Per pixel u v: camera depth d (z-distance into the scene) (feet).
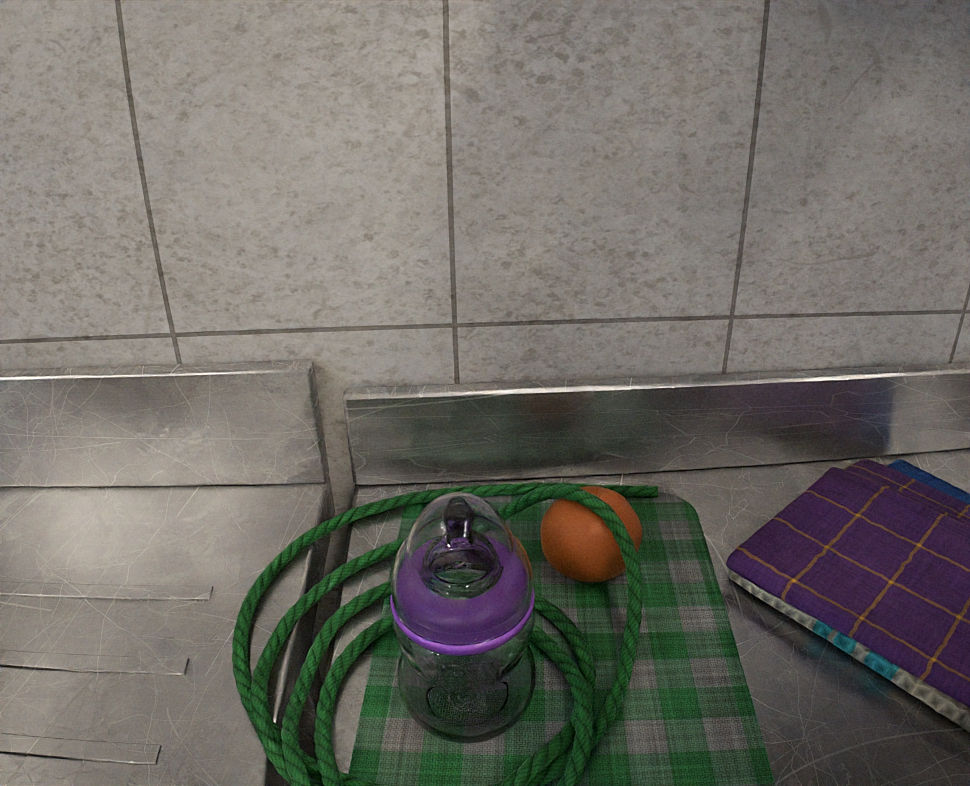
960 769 1.073
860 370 1.801
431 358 1.750
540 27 1.435
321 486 1.803
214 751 1.130
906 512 1.600
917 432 1.878
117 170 1.484
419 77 1.461
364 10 1.392
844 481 1.715
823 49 1.492
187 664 1.294
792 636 1.370
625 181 1.595
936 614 1.317
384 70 1.449
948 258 1.742
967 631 1.272
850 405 1.816
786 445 1.854
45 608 1.389
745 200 1.635
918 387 1.811
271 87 1.442
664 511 1.718
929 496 1.684
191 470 1.762
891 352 1.853
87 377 1.626
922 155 1.615
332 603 2.082
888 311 1.796
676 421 1.790
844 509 1.618
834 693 1.242
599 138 1.548
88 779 1.054
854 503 1.636
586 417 1.763
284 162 1.514
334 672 1.265
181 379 1.648
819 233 1.685
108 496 1.737
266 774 1.101
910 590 1.380
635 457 1.828
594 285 1.700
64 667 1.252
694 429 1.805
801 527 1.565
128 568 1.515
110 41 1.364
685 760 1.131
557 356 1.775
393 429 1.734
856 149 1.599
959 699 1.137
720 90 1.519
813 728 1.178
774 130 1.567
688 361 1.812
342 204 1.566
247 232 1.574
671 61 1.485
